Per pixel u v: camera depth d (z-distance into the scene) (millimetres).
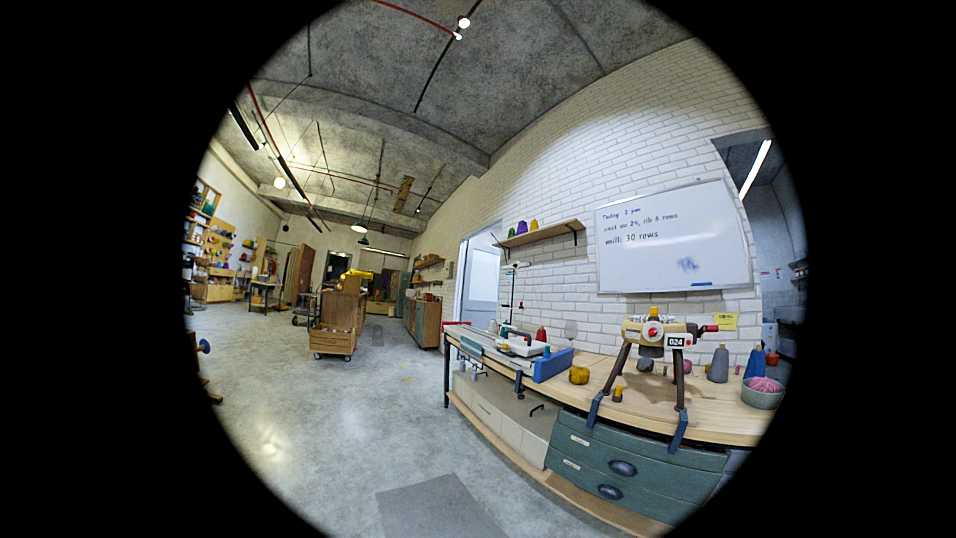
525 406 855
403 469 499
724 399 164
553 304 1237
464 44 758
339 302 1915
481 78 1163
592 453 320
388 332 3438
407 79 1067
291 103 592
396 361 2017
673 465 135
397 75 985
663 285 656
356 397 1004
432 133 1820
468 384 1110
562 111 1341
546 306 1284
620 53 573
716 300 420
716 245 429
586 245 1091
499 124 1828
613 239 922
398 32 506
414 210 4455
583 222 1124
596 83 971
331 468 308
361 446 548
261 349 847
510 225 1794
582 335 1008
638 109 710
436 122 1771
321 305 1729
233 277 1348
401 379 1566
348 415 759
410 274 5943
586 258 1078
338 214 4310
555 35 602
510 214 1822
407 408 1091
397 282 6319
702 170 454
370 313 5327
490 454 734
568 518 255
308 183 2492
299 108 713
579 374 525
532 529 228
